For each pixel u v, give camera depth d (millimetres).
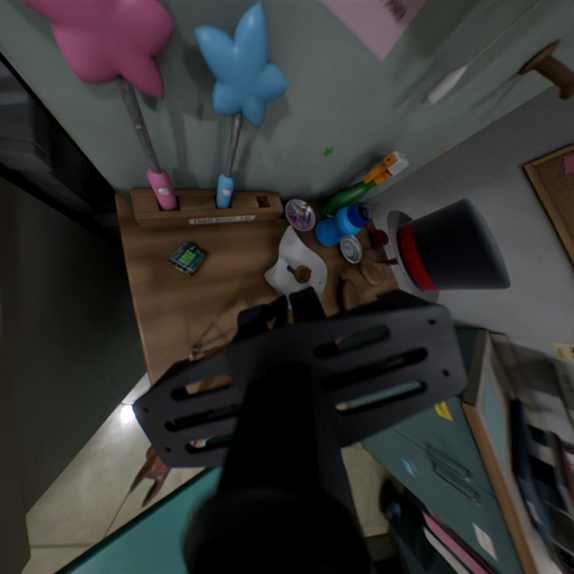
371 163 340
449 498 661
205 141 179
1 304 134
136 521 158
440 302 1021
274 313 122
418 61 160
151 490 84
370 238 554
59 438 162
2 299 145
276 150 227
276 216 339
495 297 808
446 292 984
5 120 164
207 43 89
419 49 150
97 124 131
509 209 713
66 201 261
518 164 666
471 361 693
